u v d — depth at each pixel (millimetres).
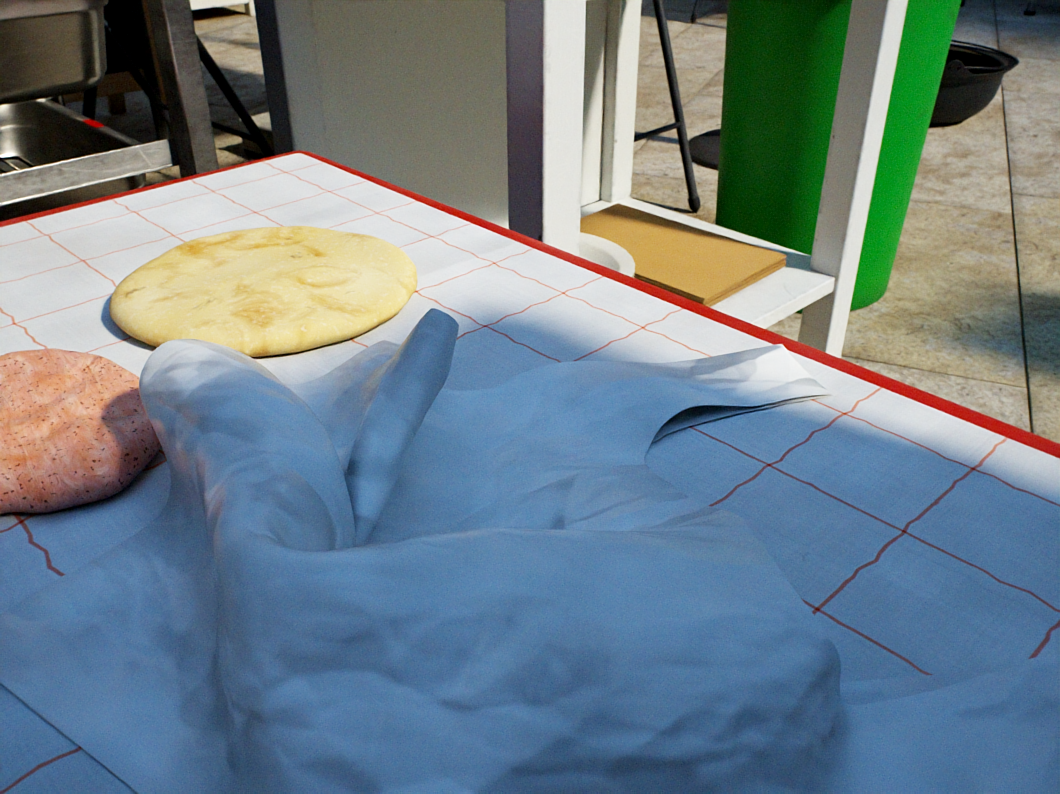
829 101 1296
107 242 577
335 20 1035
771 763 226
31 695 275
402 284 494
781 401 414
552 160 761
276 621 221
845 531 339
